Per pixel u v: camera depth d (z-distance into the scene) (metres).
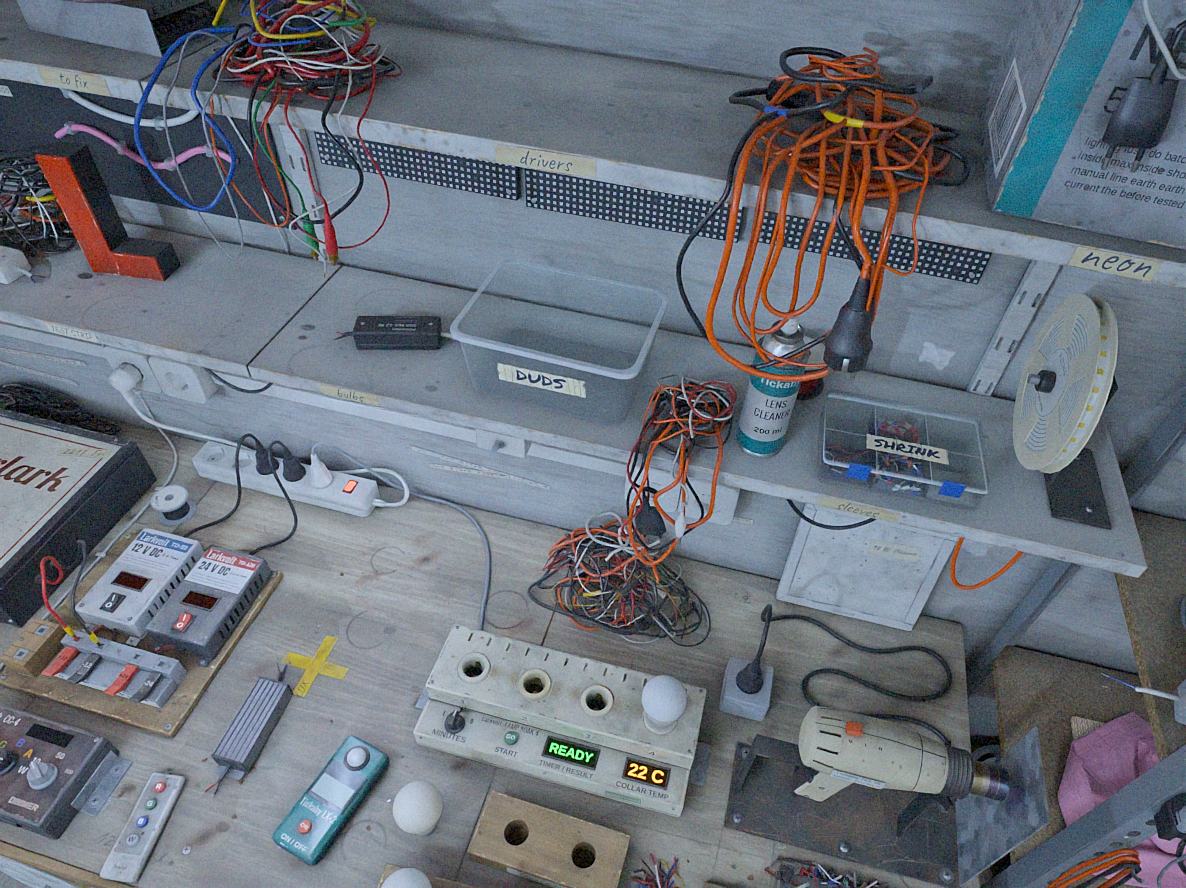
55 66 0.660
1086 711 1.186
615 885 0.926
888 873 0.987
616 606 1.176
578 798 1.029
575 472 1.238
